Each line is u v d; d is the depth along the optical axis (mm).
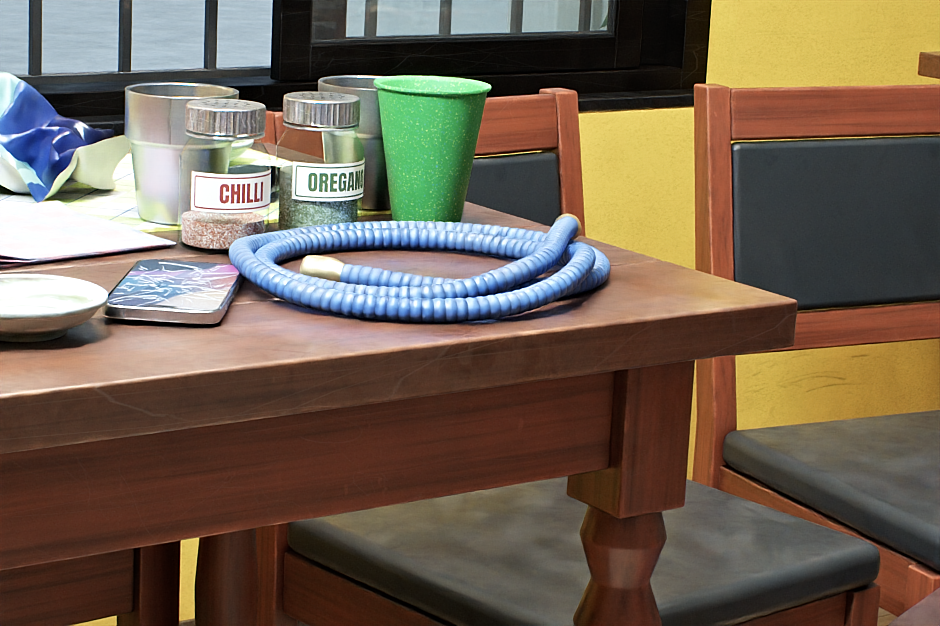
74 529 1268
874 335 2695
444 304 1359
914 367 3343
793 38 3065
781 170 2608
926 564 2277
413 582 2079
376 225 1589
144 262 1451
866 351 3277
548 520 2228
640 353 1409
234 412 1246
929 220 2712
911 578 2284
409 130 1616
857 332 2683
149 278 1402
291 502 1349
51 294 1326
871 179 2667
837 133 2645
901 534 2300
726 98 2571
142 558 1994
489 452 1429
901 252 2696
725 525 2240
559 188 2456
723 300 1466
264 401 1256
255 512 1336
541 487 2333
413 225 1598
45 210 1615
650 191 2975
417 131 1614
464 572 2068
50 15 10556
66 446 1254
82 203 1674
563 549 2145
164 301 1340
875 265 2680
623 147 2933
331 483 1363
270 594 2245
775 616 2138
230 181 1515
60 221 1581
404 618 2104
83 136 1711
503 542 2156
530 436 1446
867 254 2673
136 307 1320
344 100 1581
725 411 2593
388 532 2169
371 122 1673
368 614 2145
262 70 2789
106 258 1500
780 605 2119
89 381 1196
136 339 1290
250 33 10218
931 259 2718
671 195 2998
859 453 2513
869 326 2690
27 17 10423
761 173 2595
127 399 1205
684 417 1504
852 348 3259
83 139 1711
